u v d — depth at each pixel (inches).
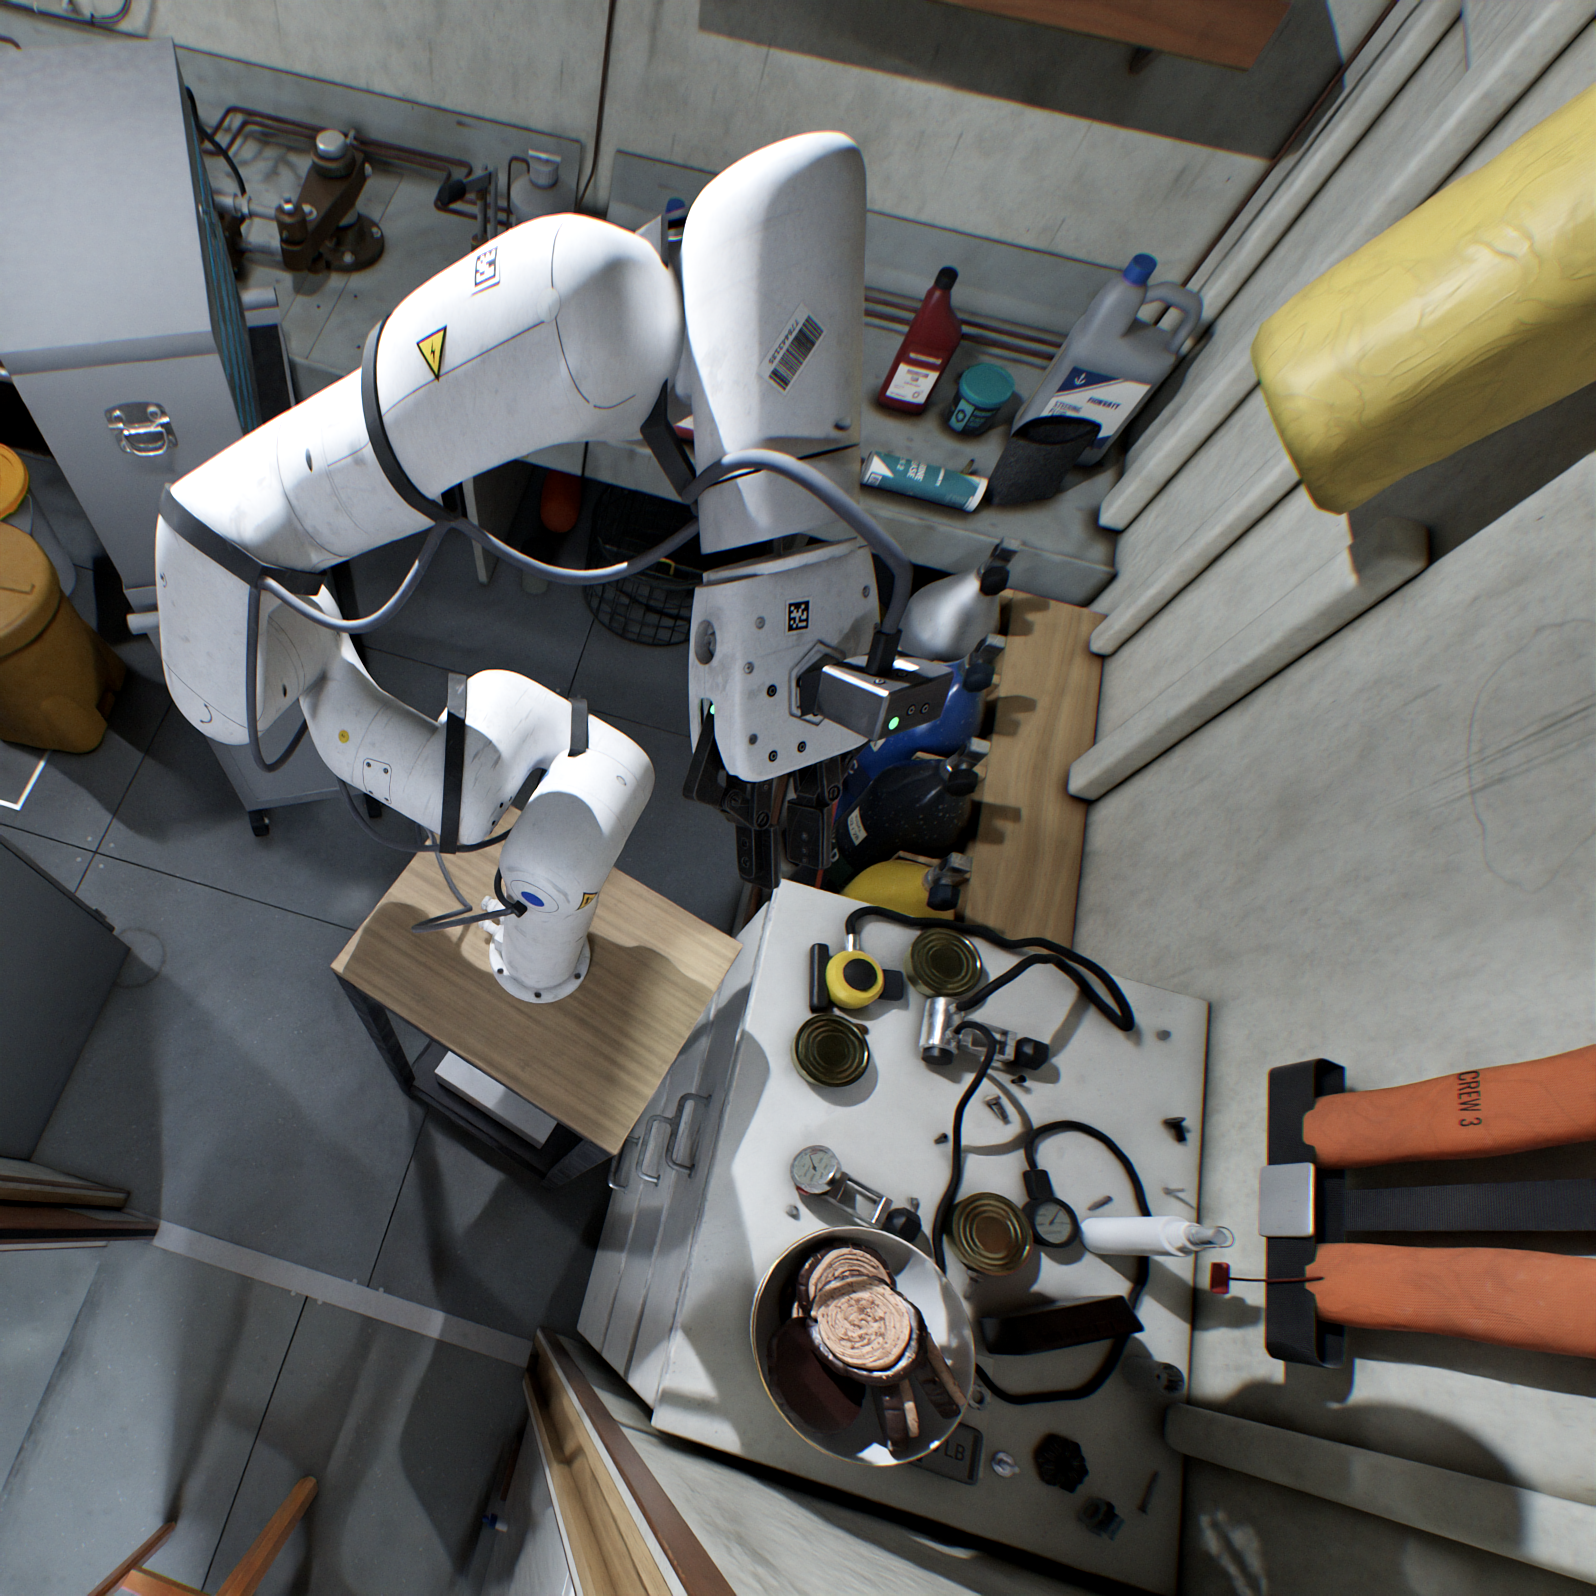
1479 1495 22.18
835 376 12.58
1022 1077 36.28
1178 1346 33.84
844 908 39.15
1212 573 47.72
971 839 52.71
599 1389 42.37
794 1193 35.18
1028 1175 35.11
